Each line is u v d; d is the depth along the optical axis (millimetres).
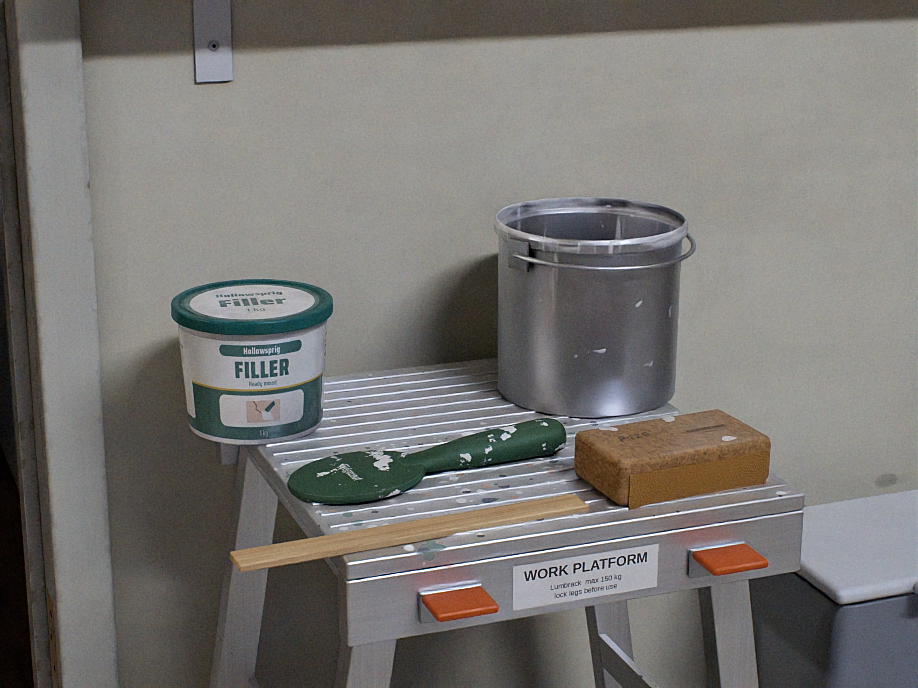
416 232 1409
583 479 1170
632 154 1459
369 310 1413
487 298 1448
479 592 1071
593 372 1279
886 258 1579
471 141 1404
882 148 1545
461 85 1388
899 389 1625
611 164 1454
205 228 1345
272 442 1236
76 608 1375
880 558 1448
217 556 1425
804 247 1545
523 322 1291
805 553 1456
